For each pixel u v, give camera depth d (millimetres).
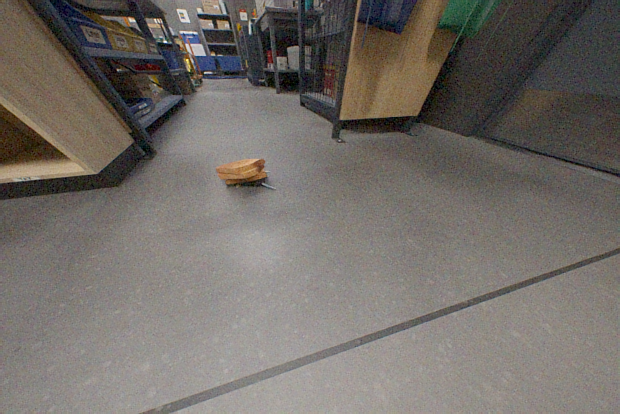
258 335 268
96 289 320
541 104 779
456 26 654
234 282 332
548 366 243
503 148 882
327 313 292
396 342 263
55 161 539
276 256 378
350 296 314
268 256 378
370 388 225
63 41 498
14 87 372
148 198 534
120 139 640
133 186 585
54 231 428
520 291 324
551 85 742
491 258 378
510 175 666
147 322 280
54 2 686
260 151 825
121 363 242
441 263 368
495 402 217
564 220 474
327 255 381
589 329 278
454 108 1044
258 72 2968
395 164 730
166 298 309
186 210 492
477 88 922
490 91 878
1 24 380
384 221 465
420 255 383
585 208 515
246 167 522
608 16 599
